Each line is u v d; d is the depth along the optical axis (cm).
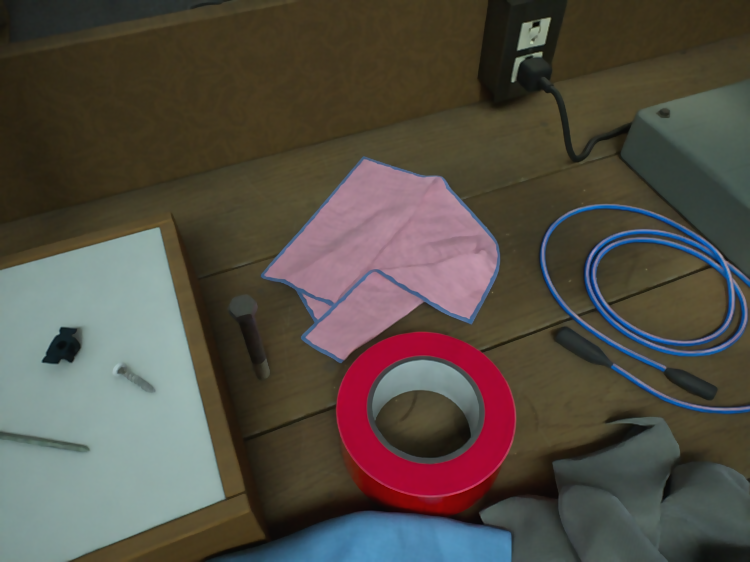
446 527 38.7
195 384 37.6
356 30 59.3
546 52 64.7
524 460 43.7
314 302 53.1
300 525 40.8
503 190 62.7
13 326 40.6
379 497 40.1
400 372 44.3
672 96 73.7
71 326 40.5
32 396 37.1
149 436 35.4
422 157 66.3
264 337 50.8
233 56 56.2
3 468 34.1
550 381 48.0
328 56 60.2
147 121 57.7
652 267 55.7
